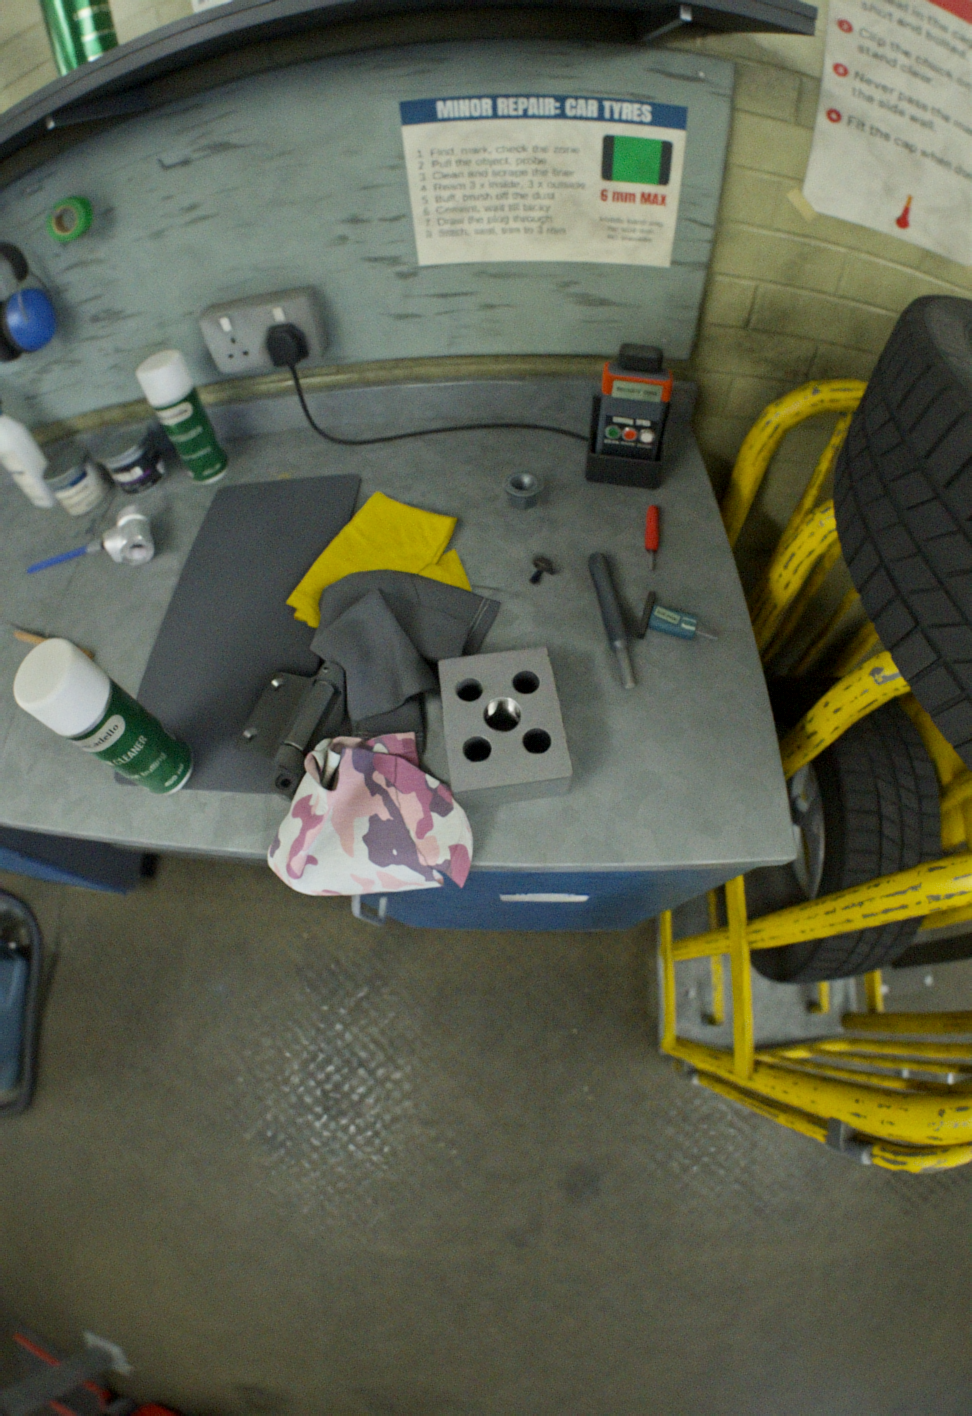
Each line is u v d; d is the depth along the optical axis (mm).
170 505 719
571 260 544
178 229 478
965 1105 286
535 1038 1159
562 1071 1120
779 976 907
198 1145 1038
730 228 490
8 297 461
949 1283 628
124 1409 454
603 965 1227
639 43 295
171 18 213
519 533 645
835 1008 1118
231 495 708
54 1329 627
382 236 521
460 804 484
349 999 1216
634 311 598
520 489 666
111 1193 947
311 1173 1017
